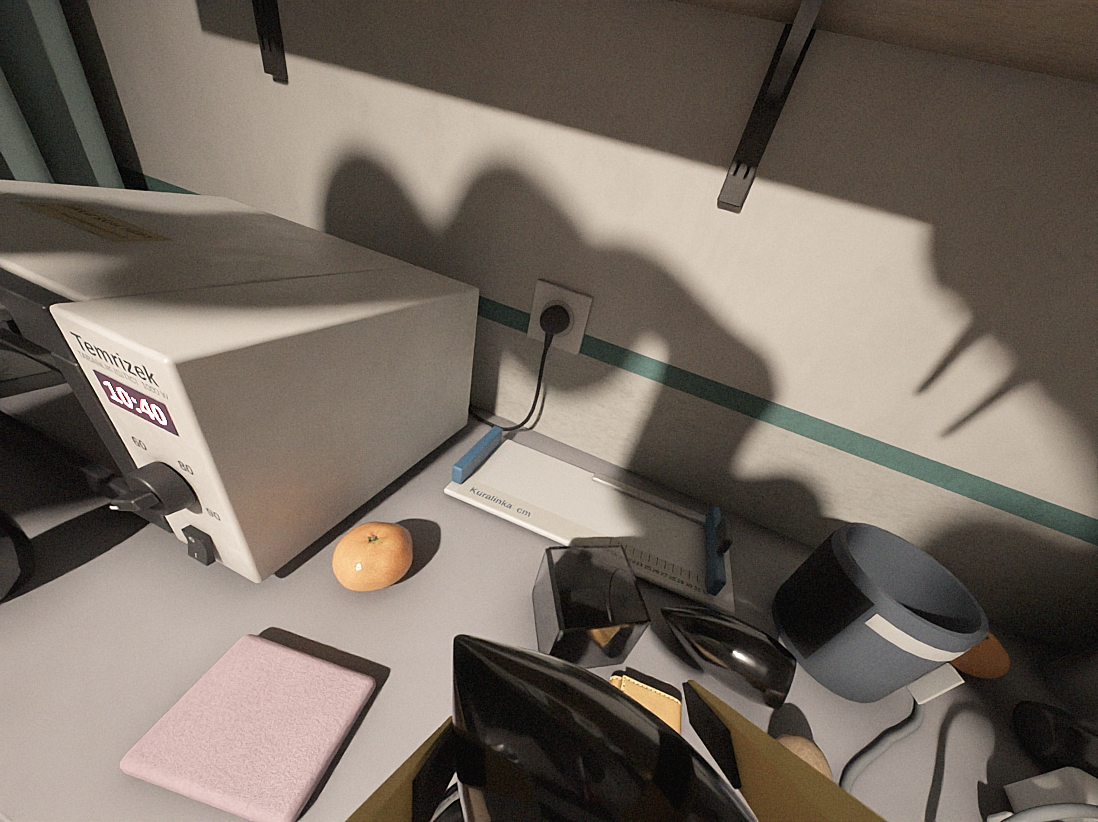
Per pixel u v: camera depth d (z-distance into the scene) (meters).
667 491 0.561
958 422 0.407
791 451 0.484
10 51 0.493
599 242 0.444
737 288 0.418
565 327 0.487
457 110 0.429
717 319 0.440
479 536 0.409
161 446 0.236
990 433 0.401
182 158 0.593
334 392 0.296
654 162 0.389
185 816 0.205
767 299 0.413
